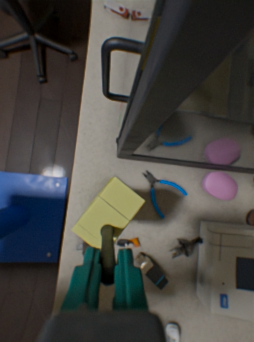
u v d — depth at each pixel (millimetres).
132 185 454
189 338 448
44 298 1120
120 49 159
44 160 1173
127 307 89
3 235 862
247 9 64
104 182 445
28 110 1182
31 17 1227
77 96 1231
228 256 408
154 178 455
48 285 1127
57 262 1142
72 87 1231
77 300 89
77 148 442
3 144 1147
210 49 78
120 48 158
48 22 1240
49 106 1201
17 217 976
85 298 91
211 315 459
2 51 1148
